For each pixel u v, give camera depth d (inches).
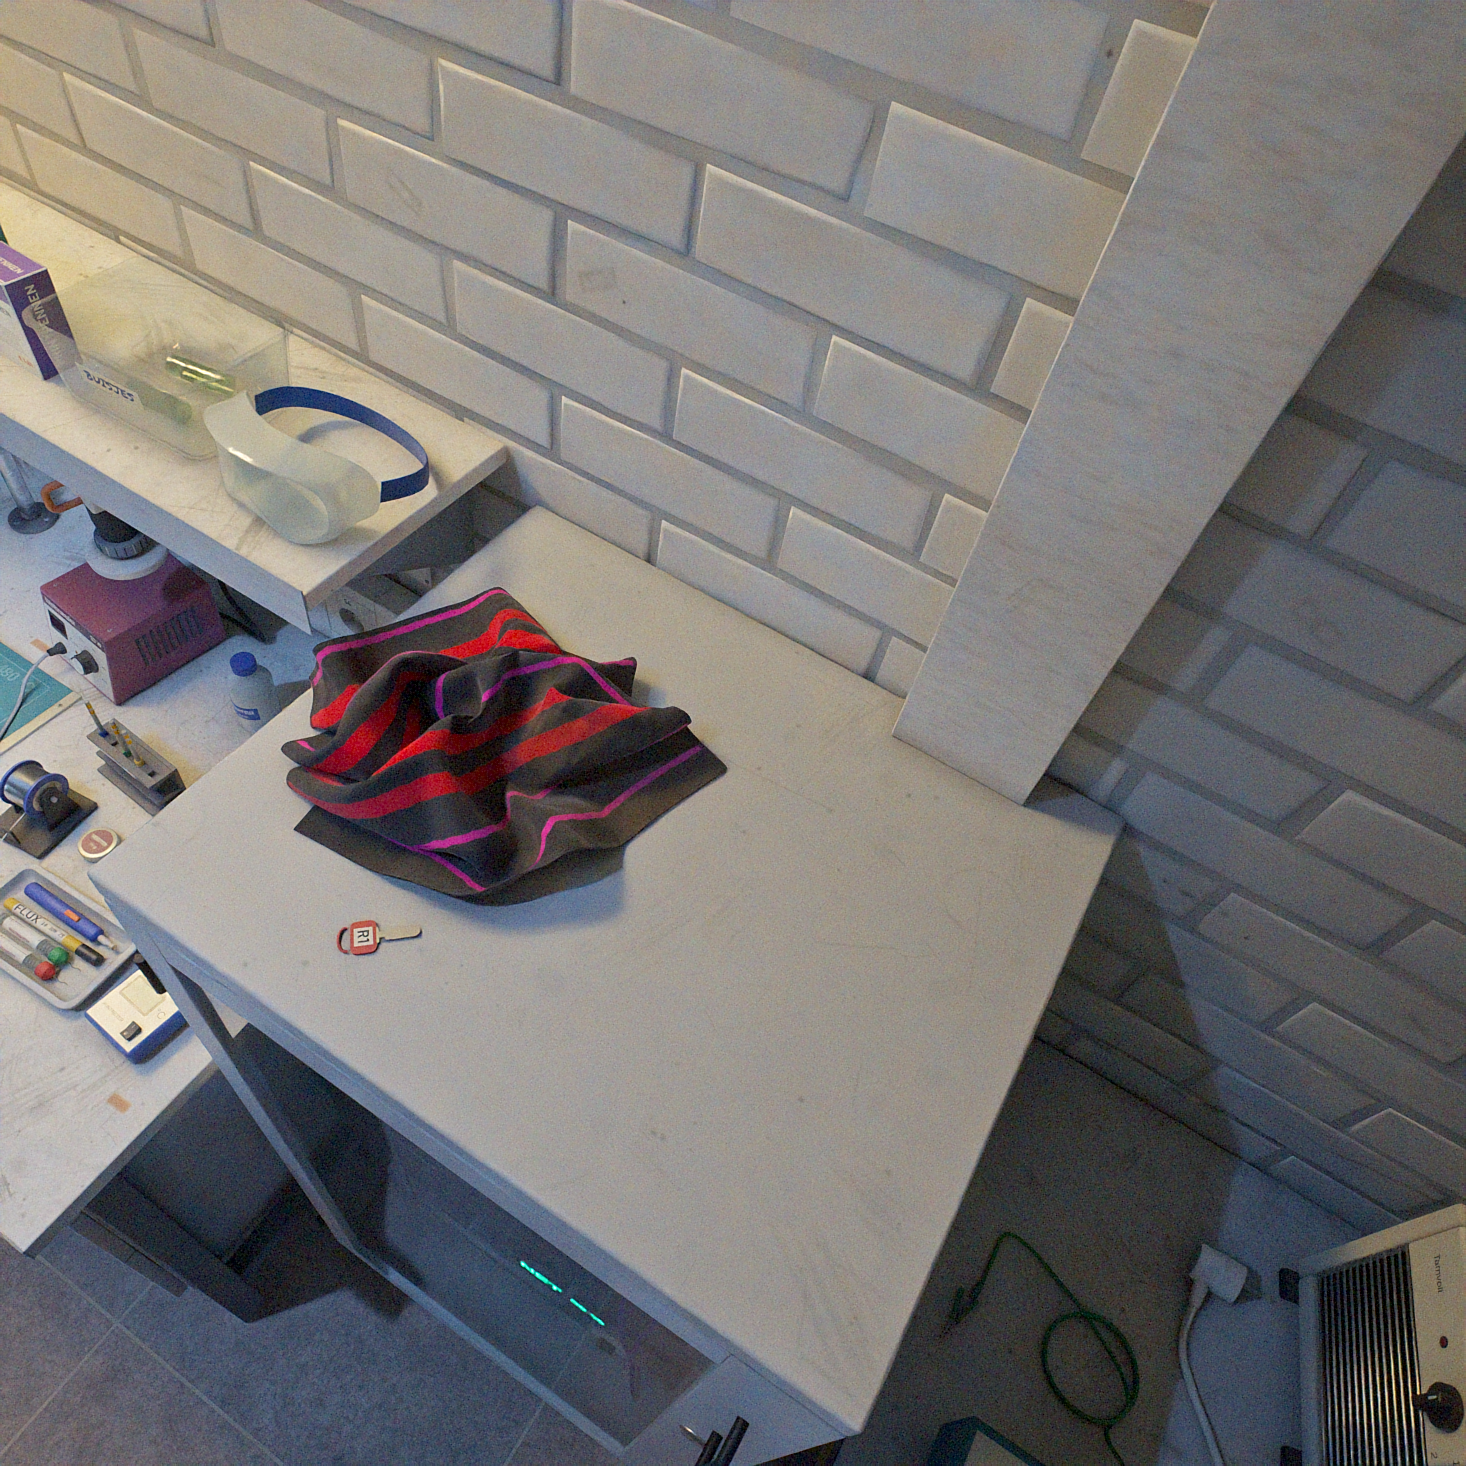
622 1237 23.69
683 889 29.42
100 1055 40.27
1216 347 21.17
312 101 32.12
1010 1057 27.65
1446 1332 31.06
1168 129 19.19
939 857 31.26
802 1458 61.72
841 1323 23.21
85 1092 39.38
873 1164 25.45
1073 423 23.82
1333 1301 36.65
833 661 35.94
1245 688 28.13
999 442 27.29
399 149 31.40
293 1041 27.01
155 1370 60.07
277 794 29.50
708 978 27.87
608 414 34.13
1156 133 19.35
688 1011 27.23
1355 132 17.82
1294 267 19.56
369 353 38.25
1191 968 36.44
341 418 36.89
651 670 34.24
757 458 31.88
